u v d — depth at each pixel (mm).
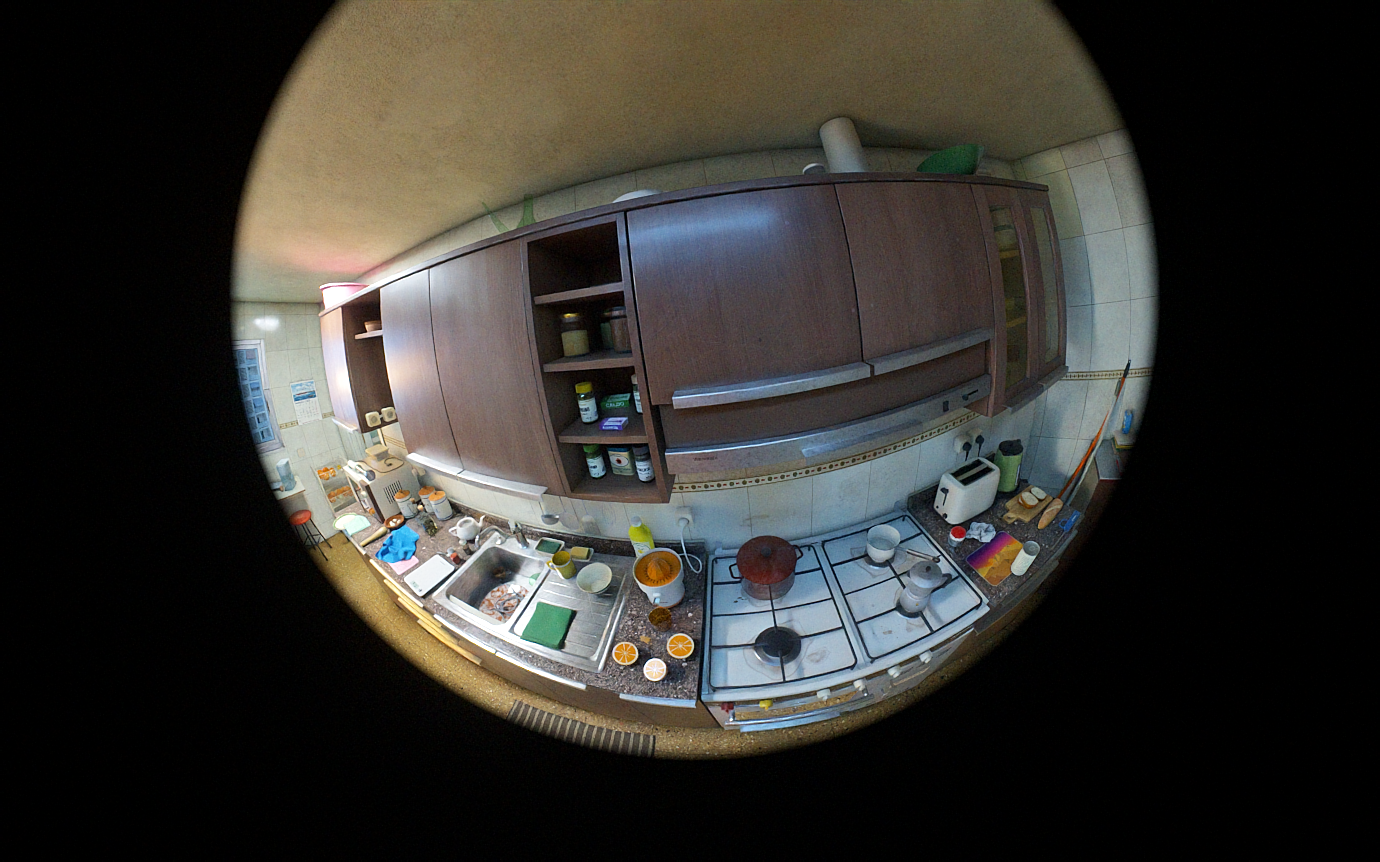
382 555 350
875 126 660
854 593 460
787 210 482
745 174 825
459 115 390
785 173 815
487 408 522
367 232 634
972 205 444
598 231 554
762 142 768
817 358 469
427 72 249
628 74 437
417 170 488
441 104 337
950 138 660
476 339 529
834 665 234
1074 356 492
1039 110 328
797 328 474
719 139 734
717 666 310
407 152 407
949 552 417
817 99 557
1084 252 436
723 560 746
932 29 262
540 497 469
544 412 508
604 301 783
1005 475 494
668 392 488
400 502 664
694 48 393
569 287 696
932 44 301
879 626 305
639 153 752
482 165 596
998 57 245
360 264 862
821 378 434
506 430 516
